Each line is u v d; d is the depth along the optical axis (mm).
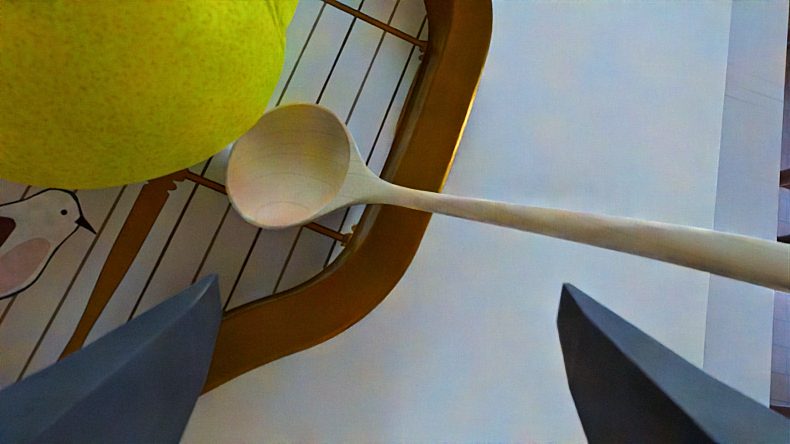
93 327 171
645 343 100
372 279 175
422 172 187
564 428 199
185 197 185
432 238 203
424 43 217
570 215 154
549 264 211
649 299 218
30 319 167
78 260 174
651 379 89
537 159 220
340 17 212
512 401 197
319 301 170
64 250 173
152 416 98
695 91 245
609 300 214
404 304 195
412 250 181
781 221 1368
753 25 265
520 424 195
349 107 206
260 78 150
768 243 137
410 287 197
